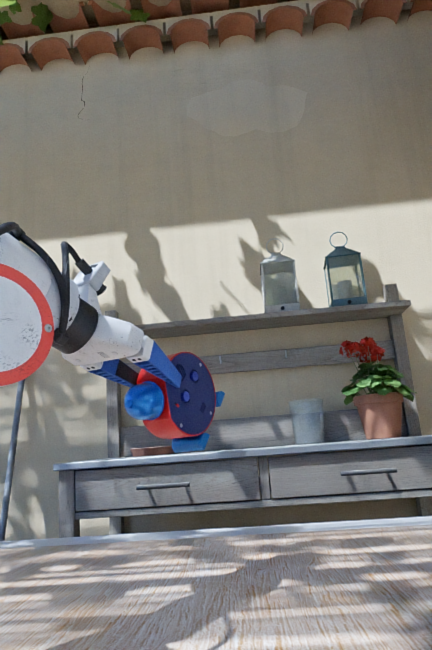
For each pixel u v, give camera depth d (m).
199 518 1.786
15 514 1.846
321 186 2.035
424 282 1.907
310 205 2.020
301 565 0.691
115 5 2.002
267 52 2.202
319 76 2.151
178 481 1.334
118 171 2.133
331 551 0.763
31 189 2.151
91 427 1.895
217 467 1.333
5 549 0.995
